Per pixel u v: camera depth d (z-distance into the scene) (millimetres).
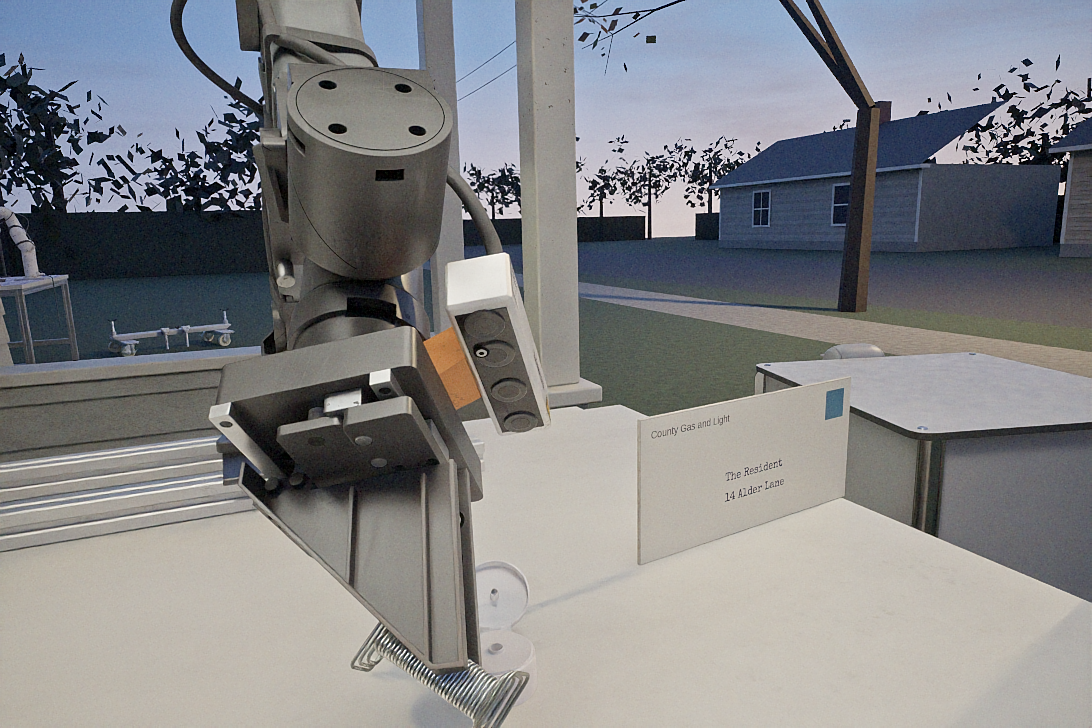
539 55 1363
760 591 458
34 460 671
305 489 263
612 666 384
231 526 583
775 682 367
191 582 490
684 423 498
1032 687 358
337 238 274
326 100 262
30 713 358
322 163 252
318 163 253
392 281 311
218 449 658
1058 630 407
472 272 267
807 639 404
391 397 243
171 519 589
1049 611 426
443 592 230
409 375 243
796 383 1111
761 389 1364
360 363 243
